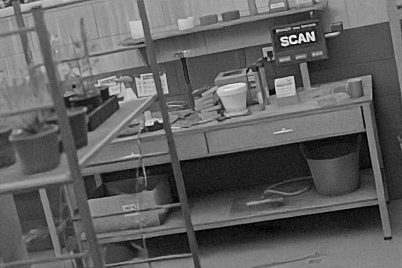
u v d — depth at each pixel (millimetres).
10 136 3141
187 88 5721
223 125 5198
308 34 5549
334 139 5853
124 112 3921
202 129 5224
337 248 5260
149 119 5371
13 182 3045
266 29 5754
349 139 5838
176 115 5711
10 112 2943
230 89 5440
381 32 5643
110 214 4356
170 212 5781
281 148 5924
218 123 5219
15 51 6059
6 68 6098
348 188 5403
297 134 5160
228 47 5821
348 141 5842
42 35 2854
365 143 5827
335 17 5468
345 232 5490
